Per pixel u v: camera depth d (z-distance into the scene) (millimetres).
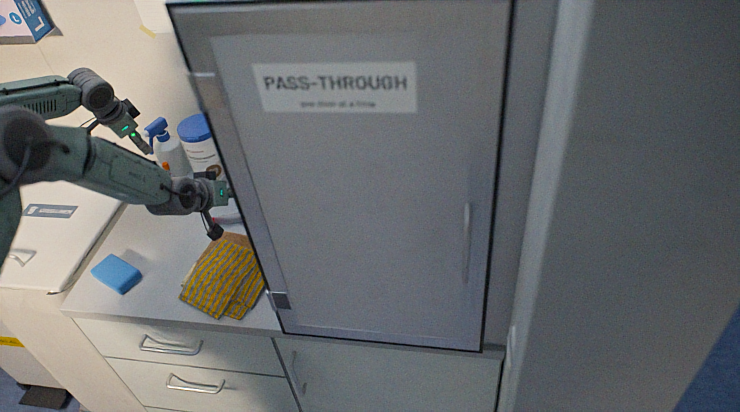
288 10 602
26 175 658
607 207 447
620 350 581
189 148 1378
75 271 1332
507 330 990
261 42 638
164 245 1324
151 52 1387
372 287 936
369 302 969
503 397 1048
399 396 1228
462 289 896
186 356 1278
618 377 617
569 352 600
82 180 784
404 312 971
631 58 356
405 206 786
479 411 1210
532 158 712
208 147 1379
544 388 662
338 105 682
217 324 1137
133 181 865
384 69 634
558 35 558
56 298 1316
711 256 464
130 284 1229
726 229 441
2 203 636
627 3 332
